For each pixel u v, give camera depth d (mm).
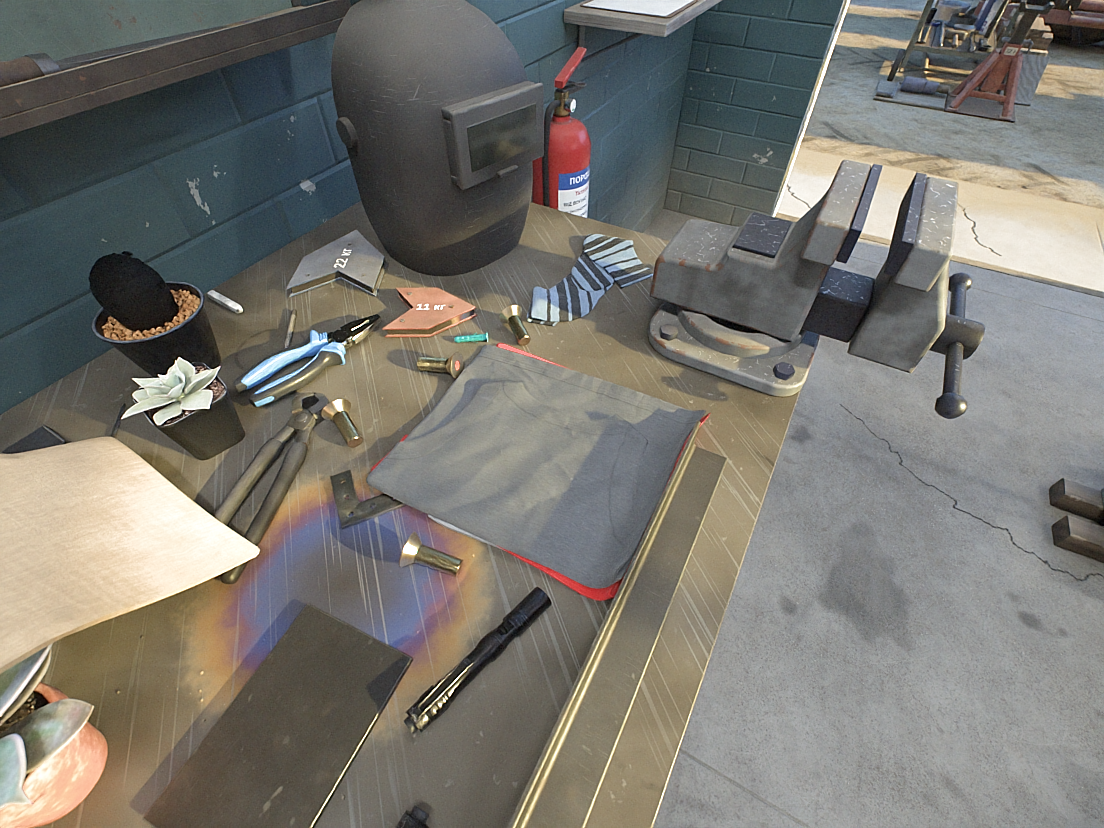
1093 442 1628
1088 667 1192
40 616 300
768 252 536
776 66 1994
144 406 464
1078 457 1589
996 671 1185
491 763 352
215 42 523
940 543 1396
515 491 479
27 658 291
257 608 420
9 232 532
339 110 598
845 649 1215
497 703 376
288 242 818
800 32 1892
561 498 474
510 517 461
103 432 539
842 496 1492
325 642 397
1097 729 1110
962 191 2740
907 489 1509
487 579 437
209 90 643
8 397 581
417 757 354
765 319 572
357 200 904
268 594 427
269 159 742
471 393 572
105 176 585
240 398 572
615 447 514
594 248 765
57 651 397
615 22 1188
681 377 598
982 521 1441
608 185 1866
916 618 1264
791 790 1037
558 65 1299
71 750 315
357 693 374
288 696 372
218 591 429
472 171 592
